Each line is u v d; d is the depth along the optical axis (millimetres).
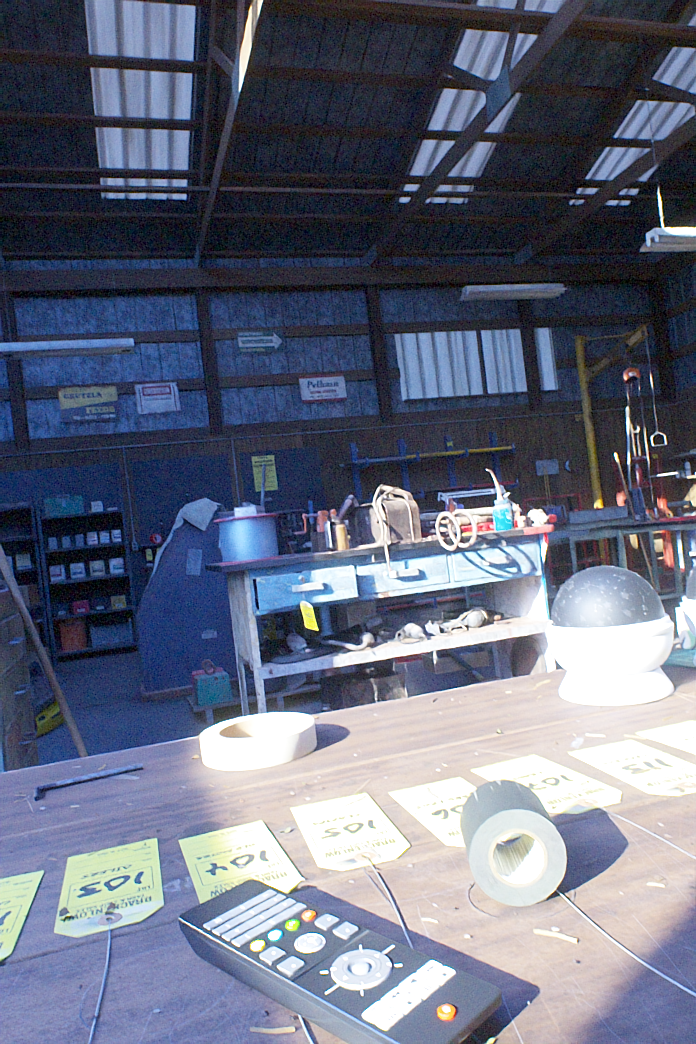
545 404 10666
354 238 9700
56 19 6366
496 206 9668
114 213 8489
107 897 454
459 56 7487
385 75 7490
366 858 465
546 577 7755
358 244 9824
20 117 7111
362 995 305
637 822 475
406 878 436
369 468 9736
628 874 410
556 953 345
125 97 7177
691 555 10505
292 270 9527
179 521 5621
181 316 9332
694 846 434
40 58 6616
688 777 537
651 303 11206
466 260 10453
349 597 3009
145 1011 337
